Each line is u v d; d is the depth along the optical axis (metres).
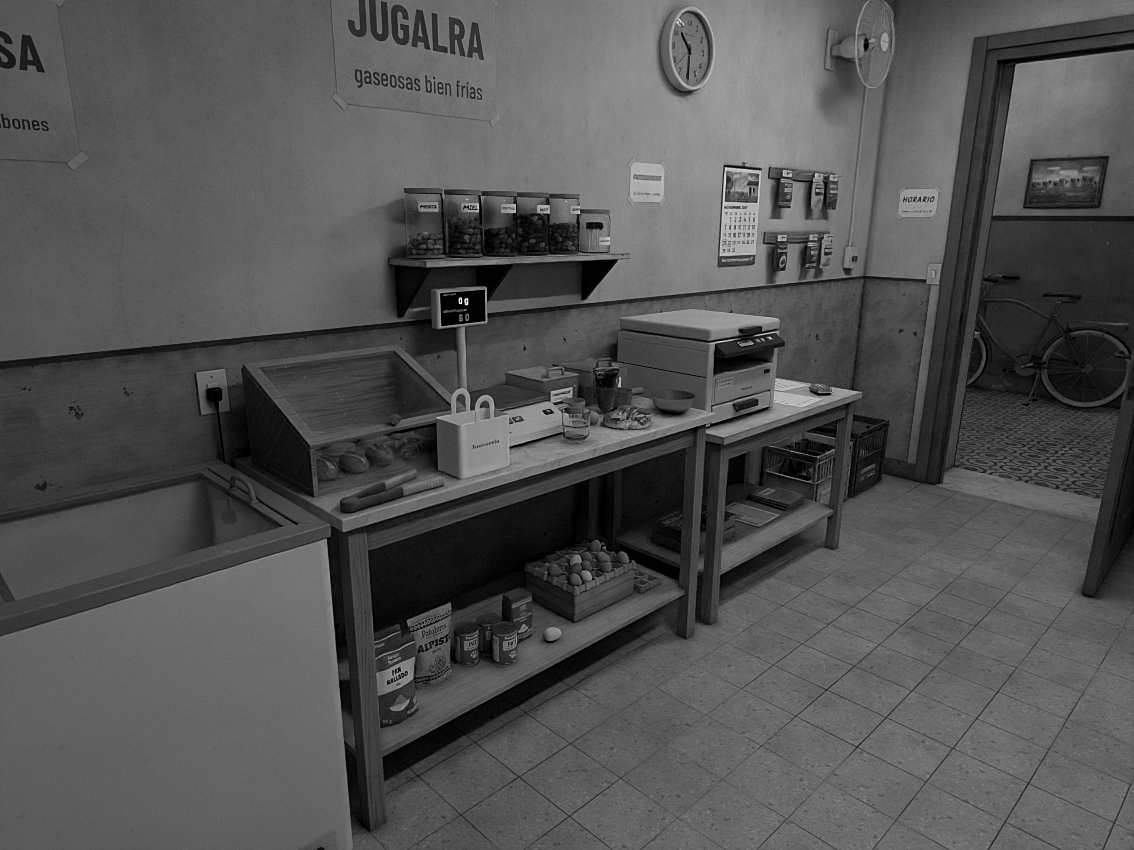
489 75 2.404
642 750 2.215
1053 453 5.109
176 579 1.378
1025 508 4.120
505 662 2.269
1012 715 2.387
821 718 2.365
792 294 3.985
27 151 1.626
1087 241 6.304
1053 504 4.182
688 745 2.238
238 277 1.987
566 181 2.722
